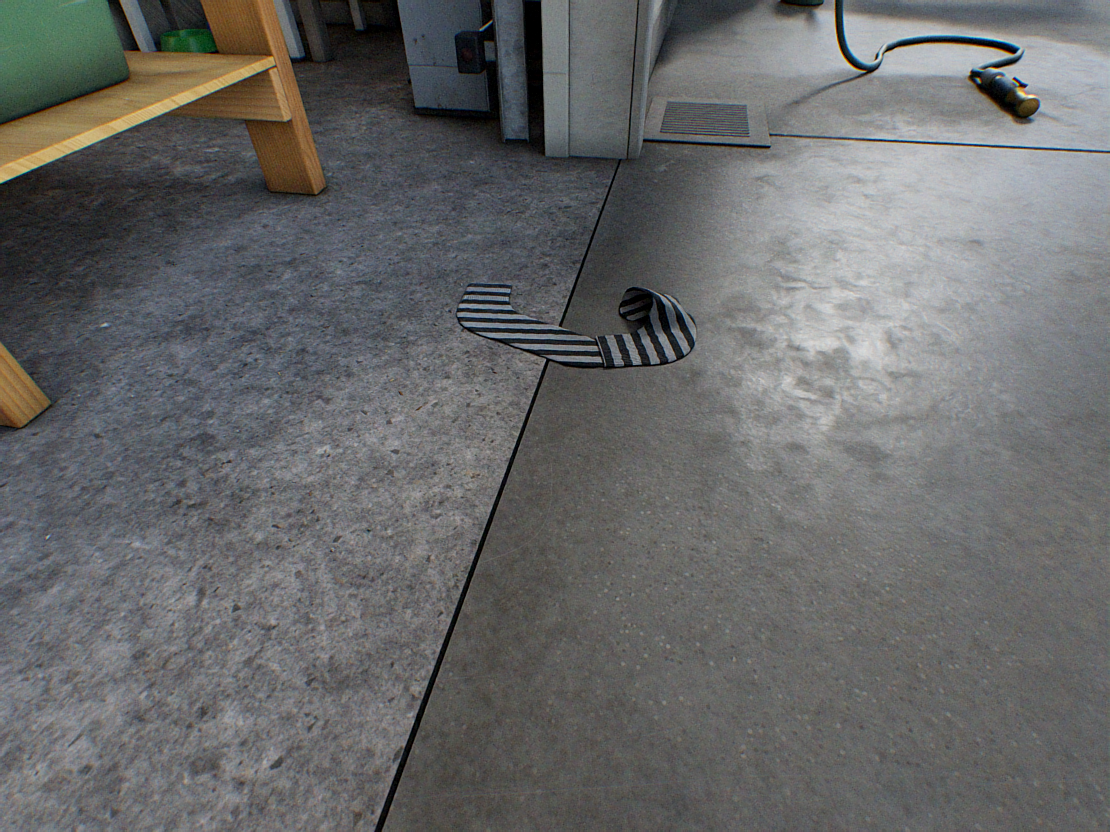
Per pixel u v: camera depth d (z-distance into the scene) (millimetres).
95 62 665
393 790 334
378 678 373
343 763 337
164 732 351
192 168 1045
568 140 1045
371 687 369
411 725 352
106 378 604
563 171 1009
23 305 712
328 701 363
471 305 692
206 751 343
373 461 512
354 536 454
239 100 842
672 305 653
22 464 516
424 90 1209
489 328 657
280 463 512
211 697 366
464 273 754
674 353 618
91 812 321
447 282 737
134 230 861
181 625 402
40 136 561
